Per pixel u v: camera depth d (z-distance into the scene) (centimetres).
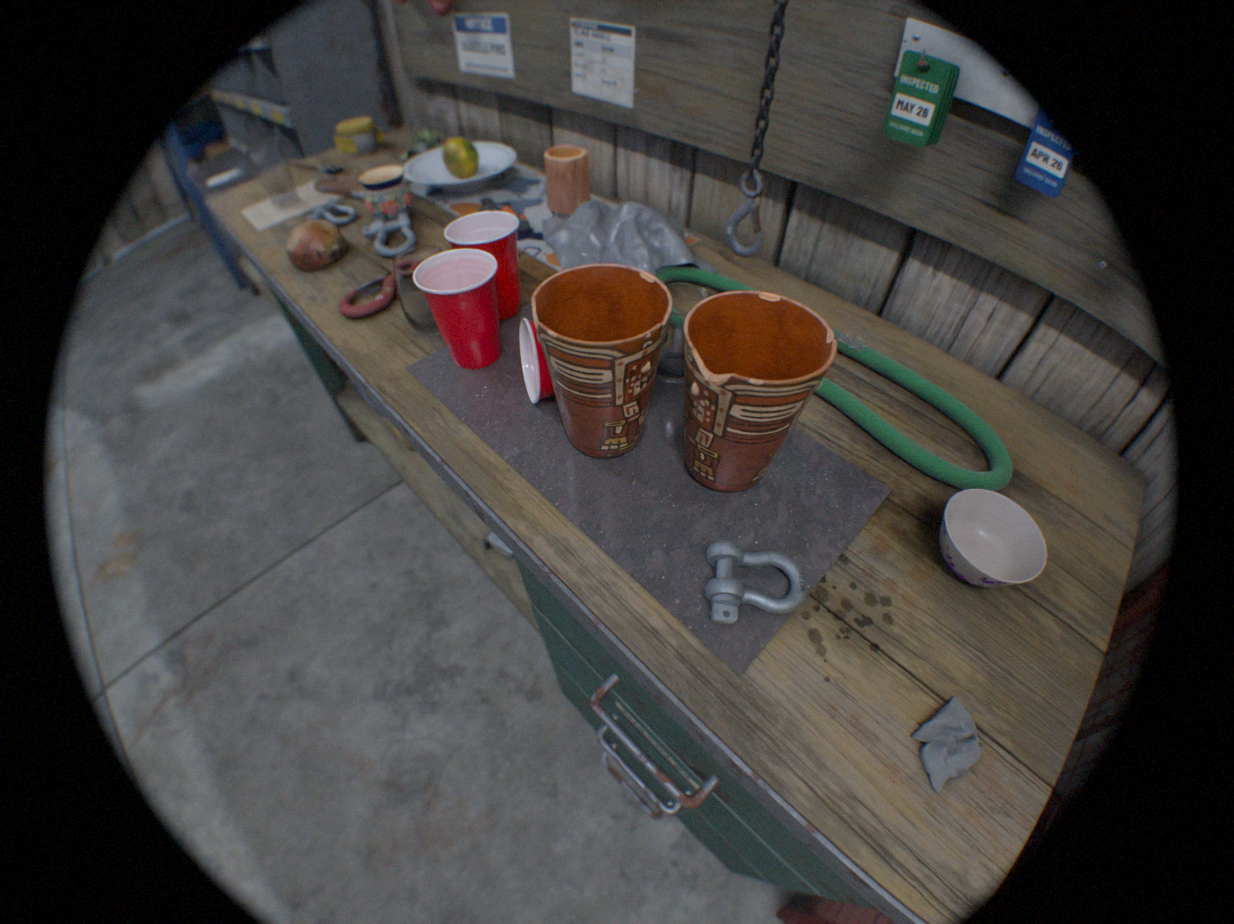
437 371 61.4
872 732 35.7
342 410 162.5
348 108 123.6
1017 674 37.7
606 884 97.2
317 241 75.9
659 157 82.6
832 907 82.6
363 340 66.0
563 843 102.2
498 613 135.7
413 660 127.6
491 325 57.7
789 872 52.1
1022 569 40.4
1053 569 43.6
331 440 176.1
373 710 119.5
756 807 44.8
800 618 41.5
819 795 33.2
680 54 64.7
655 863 99.7
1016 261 50.3
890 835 31.2
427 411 57.3
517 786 109.5
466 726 117.6
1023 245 48.7
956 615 41.2
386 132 126.0
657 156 82.8
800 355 42.3
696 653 39.9
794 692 37.8
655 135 80.4
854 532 46.6
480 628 133.1
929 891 28.6
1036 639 39.5
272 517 155.5
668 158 81.4
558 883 97.3
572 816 105.7
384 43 119.3
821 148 59.5
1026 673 37.7
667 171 83.2
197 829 98.3
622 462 52.1
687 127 71.6
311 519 155.0
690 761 53.9
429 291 51.3
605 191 96.7
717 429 40.9
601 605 42.5
